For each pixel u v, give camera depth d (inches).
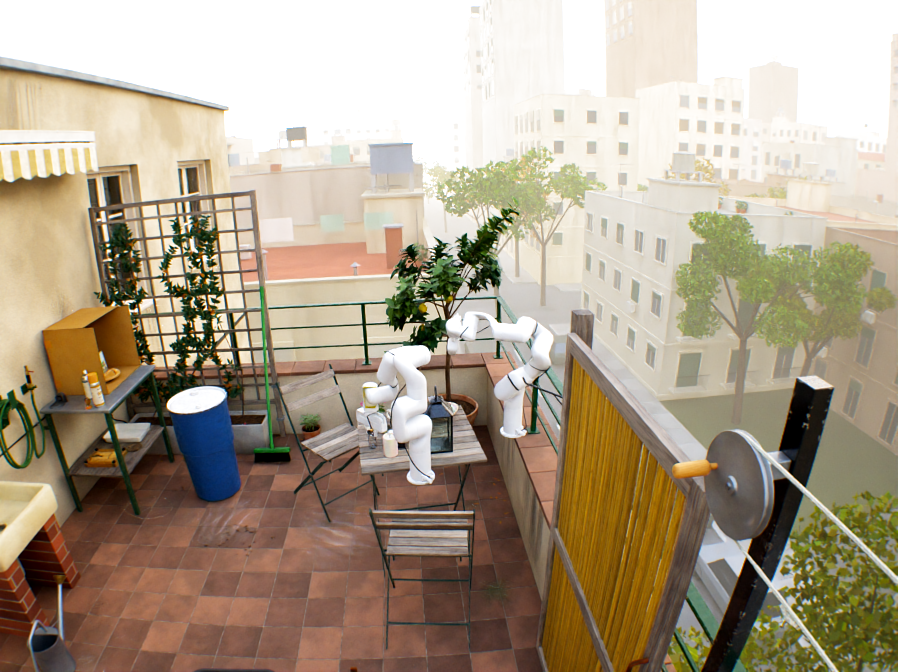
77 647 84.31
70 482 122.48
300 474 146.00
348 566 111.14
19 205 109.51
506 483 137.43
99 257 144.17
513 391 99.71
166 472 146.03
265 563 111.58
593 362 55.48
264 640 90.87
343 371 161.19
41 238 119.13
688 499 35.16
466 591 103.12
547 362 95.13
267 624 94.74
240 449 155.56
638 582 44.23
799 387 26.30
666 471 38.77
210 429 126.01
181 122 211.03
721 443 27.69
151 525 122.63
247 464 150.91
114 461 125.31
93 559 108.96
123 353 140.50
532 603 98.81
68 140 118.33
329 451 122.77
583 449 60.67
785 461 26.82
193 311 149.77
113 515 125.50
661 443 39.69
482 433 165.19
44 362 119.75
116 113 155.37
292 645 90.03
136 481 141.03
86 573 104.29
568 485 67.14
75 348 119.09
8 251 106.00
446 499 133.72
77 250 136.42
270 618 96.27
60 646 76.90
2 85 98.69
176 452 155.20
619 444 49.60
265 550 115.74
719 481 27.70
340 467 142.12
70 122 129.31
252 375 160.29
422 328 143.24
